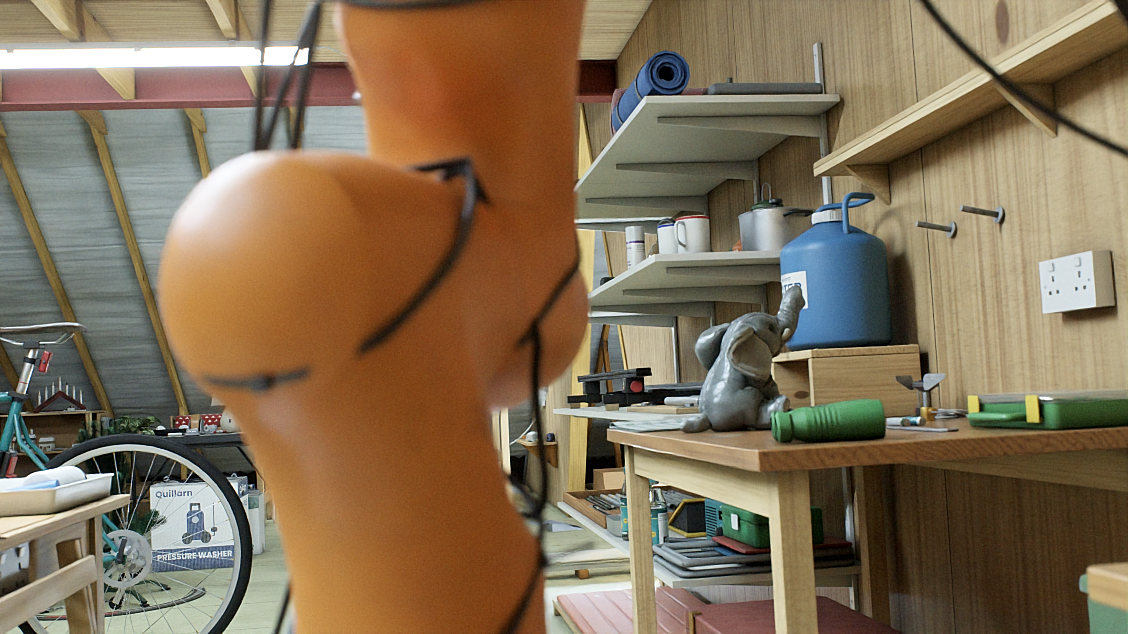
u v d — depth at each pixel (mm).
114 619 4750
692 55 4081
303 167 391
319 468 416
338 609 438
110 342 8400
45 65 4306
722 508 2864
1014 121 1960
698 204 3949
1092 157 1741
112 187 7081
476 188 486
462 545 437
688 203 3944
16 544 1422
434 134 503
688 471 1956
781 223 2687
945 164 2218
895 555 2521
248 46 4394
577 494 4513
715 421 2015
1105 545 1745
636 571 2414
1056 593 1886
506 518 451
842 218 2363
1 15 4432
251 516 6648
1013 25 1949
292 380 383
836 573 2606
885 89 2477
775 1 3168
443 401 419
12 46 4264
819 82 2828
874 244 2351
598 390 4333
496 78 465
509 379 496
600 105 5971
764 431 1950
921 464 2240
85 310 8089
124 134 6880
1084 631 1808
